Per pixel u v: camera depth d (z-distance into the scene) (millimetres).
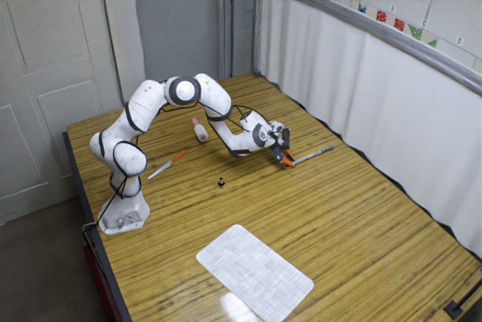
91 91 2135
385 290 1217
